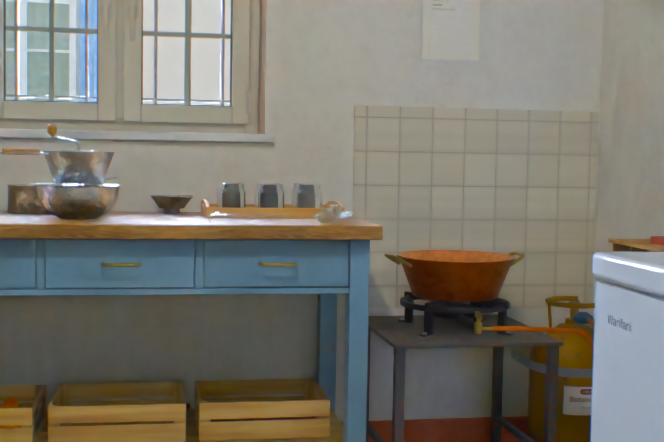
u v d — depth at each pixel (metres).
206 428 3.011
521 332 3.231
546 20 3.614
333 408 3.478
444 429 3.637
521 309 3.671
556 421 3.100
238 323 3.491
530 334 3.197
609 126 3.599
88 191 2.873
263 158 3.468
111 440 2.964
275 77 3.457
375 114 3.518
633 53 3.423
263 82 3.517
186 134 3.392
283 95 3.466
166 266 2.844
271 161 3.474
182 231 2.801
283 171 3.483
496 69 3.593
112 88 3.522
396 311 3.588
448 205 3.586
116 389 3.250
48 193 2.879
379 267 3.557
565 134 3.646
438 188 3.576
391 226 3.555
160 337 3.447
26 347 3.370
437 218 3.582
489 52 3.585
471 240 3.610
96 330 3.407
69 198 2.864
